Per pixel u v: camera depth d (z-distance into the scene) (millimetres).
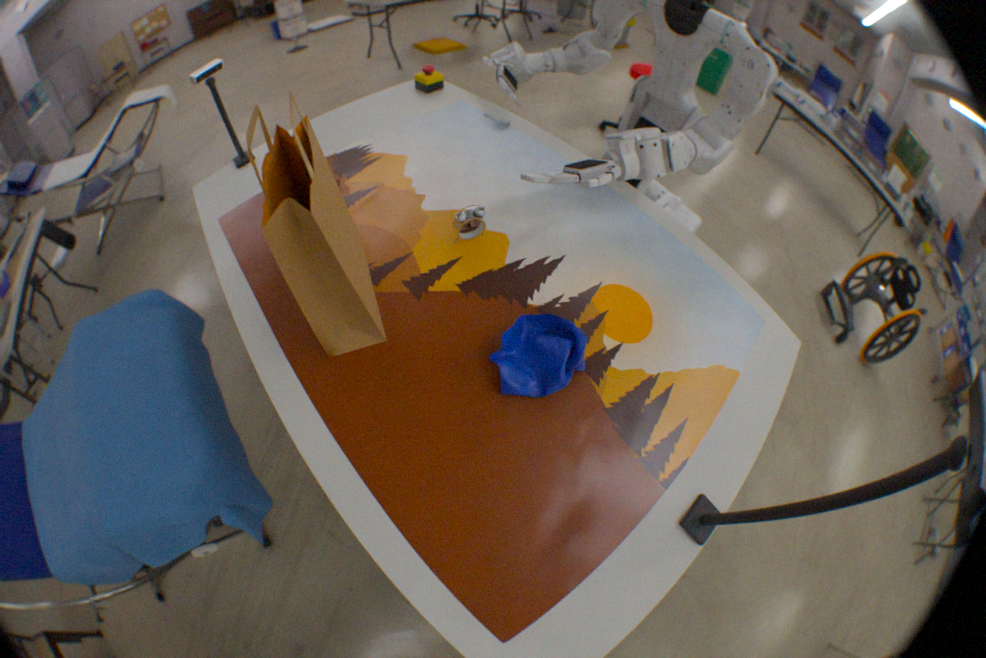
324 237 324
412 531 400
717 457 430
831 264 1635
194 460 561
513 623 332
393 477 437
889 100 2319
